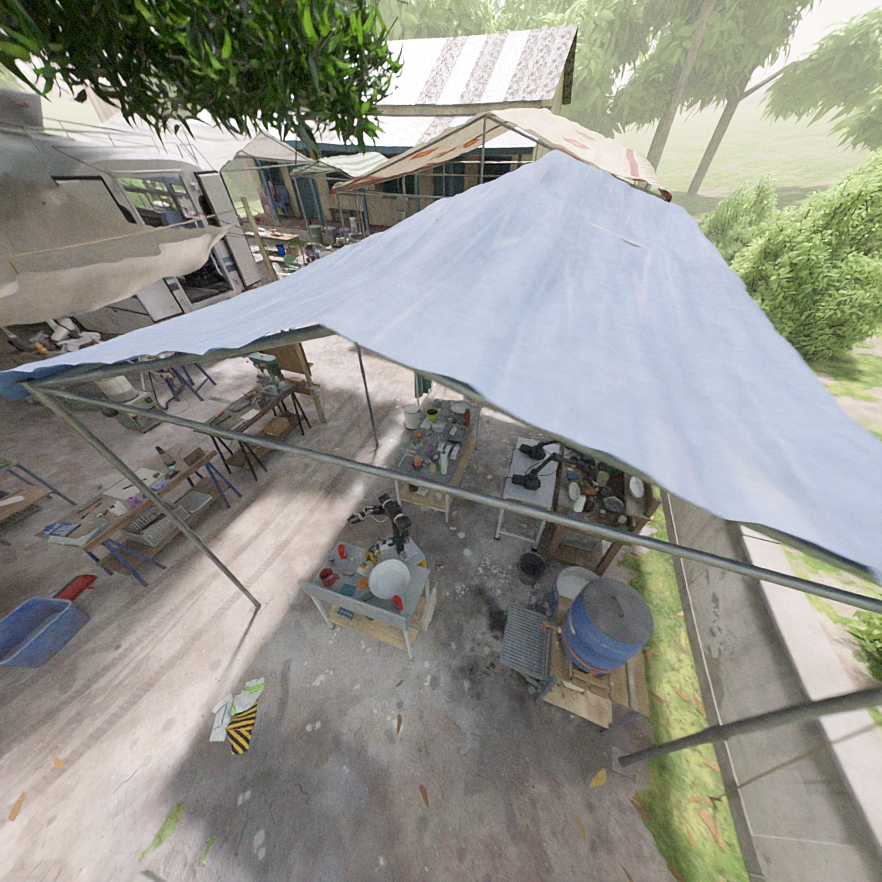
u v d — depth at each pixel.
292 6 3.547
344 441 5.294
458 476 4.376
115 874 2.403
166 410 5.892
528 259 1.753
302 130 3.356
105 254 4.533
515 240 1.886
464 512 4.278
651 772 2.638
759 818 2.330
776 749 2.265
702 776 2.641
